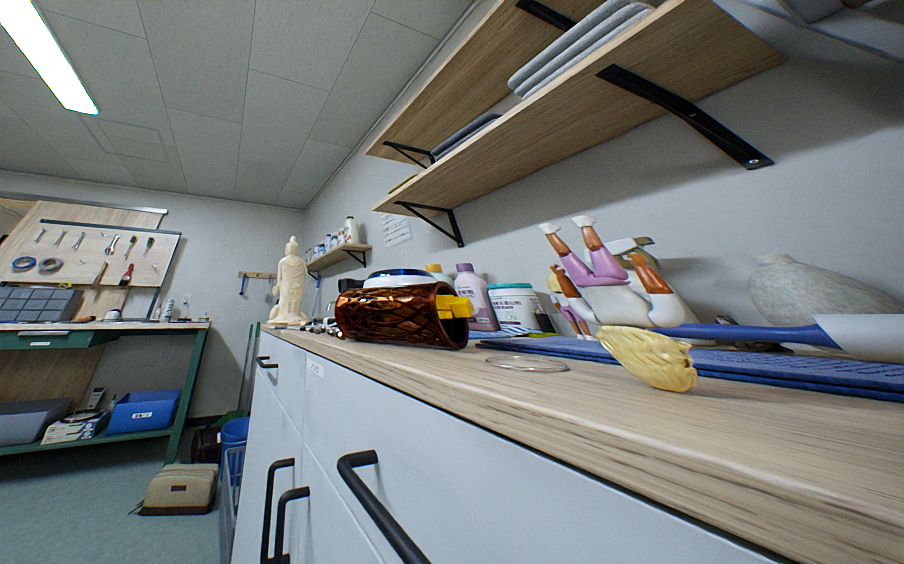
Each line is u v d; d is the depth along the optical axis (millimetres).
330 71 1309
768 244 349
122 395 1718
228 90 1426
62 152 1993
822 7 313
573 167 581
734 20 314
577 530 97
